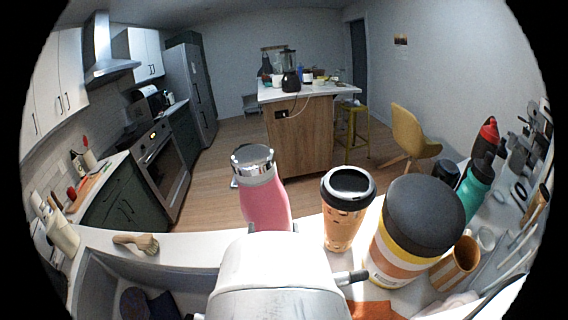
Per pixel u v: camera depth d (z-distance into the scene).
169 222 1.391
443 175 0.303
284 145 1.577
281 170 1.715
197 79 2.385
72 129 0.576
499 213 0.193
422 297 0.162
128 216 0.829
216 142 2.925
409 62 1.787
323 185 0.234
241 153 0.205
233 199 1.724
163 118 1.501
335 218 0.229
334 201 0.213
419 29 1.319
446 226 0.133
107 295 0.213
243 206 0.222
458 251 0.183
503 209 0.190
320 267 0.087
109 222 0.617
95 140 0.909
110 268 0.310
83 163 0.724
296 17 2.997
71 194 0.387
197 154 2.597
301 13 2.952
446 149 1.521
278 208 0.222
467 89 0.987
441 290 0.149
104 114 1.035
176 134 1.854
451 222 0.133
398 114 1.279
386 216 0.181
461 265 0.162
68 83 0.341
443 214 0.147
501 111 0.588
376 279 0.210
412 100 1.992
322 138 1.600
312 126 1.521
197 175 2.146
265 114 1.400
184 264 0.283
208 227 1.427
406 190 0.197
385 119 2.797
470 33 0.611
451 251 0.160
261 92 1.581
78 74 0.429
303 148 1.625
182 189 1.735
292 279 0.072
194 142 2.393
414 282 0.195
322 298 0.054
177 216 1.544
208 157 2.515
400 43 1.792
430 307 0.130
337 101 4.162
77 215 0.347
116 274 0.330
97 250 0.247
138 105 1.442
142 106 1.465
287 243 0.099
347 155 1.913
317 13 2.978
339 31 3.264
